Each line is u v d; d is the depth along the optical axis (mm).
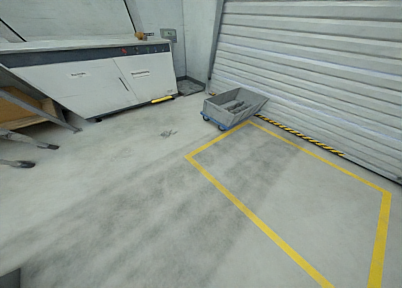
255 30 939
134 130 1219
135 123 1295
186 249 618
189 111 1498
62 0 867
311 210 770
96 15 1009
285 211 760
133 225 678
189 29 1430
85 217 695
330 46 728
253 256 610
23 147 1017
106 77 968
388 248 654
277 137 1234
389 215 769
